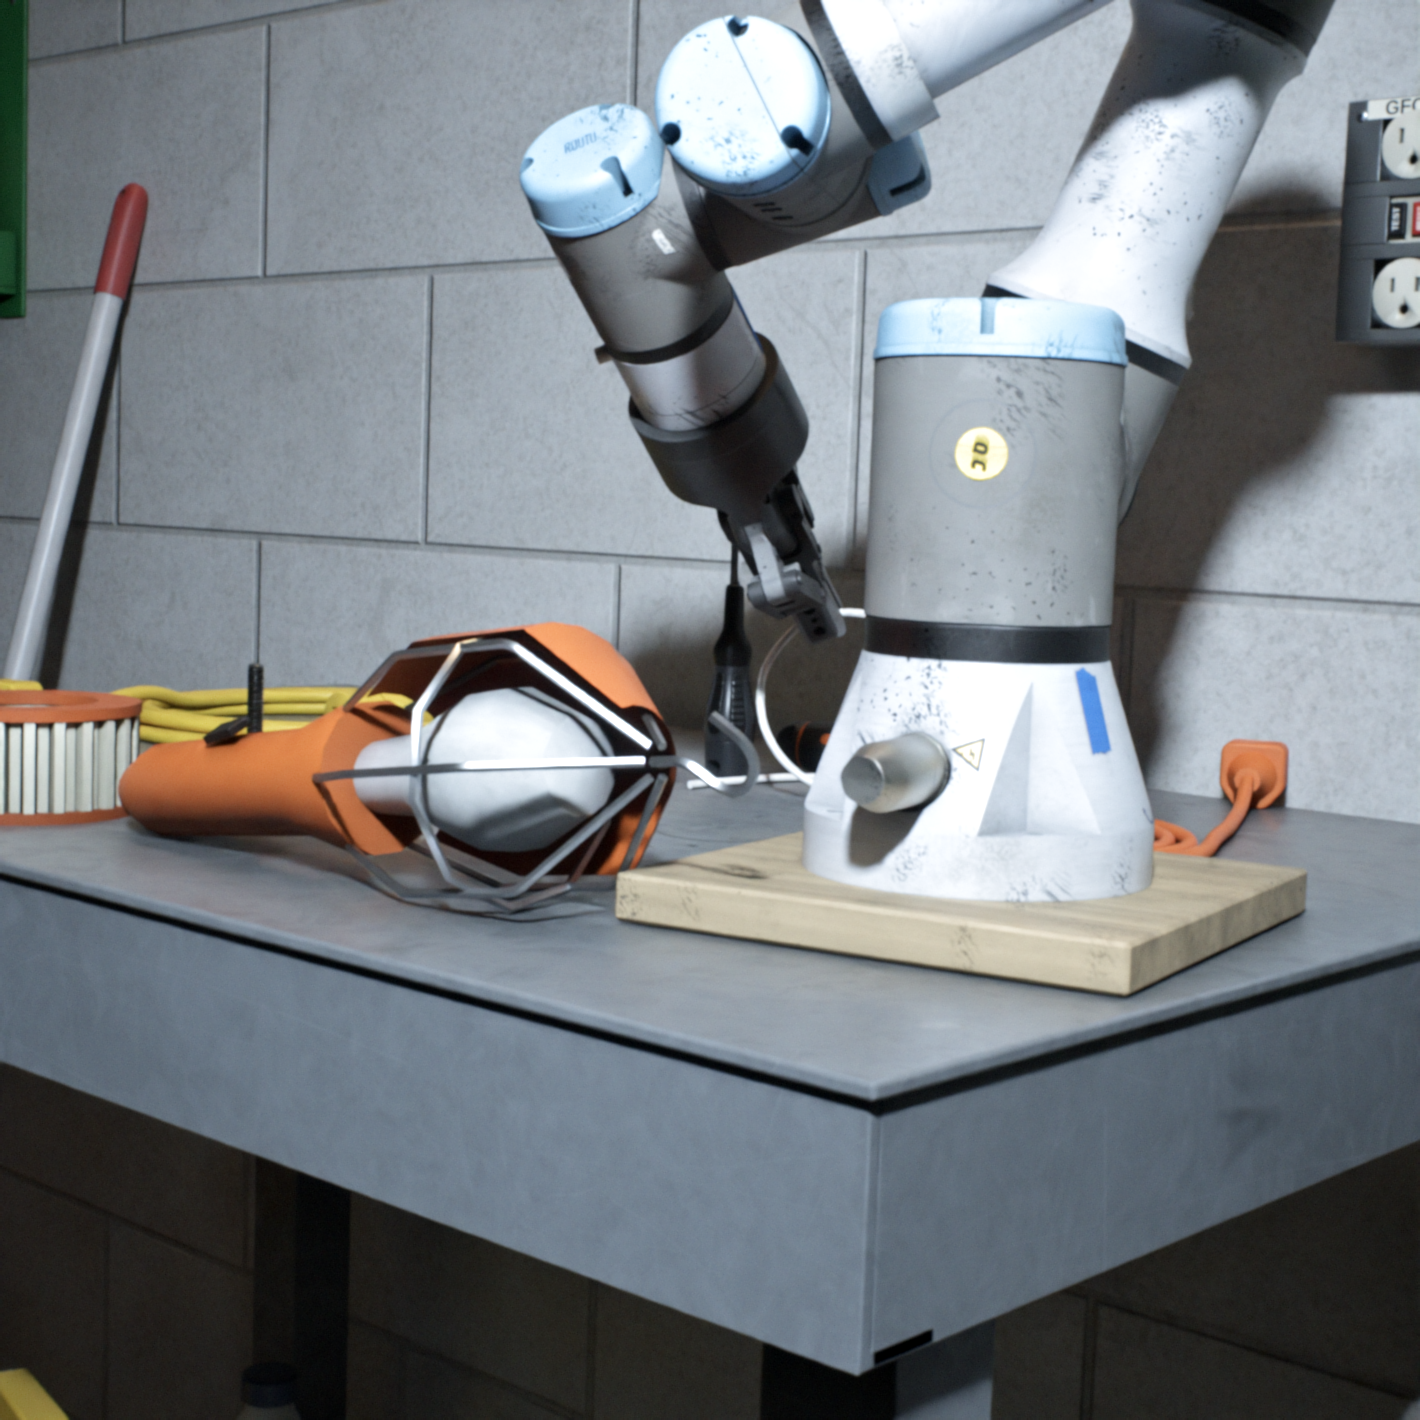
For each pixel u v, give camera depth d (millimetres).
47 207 2006
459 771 764
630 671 813
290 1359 1654
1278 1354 1231
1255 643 1223
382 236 1699
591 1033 672
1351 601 1184
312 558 1772
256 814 892
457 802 799
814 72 811
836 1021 664
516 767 763
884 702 798
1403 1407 1184
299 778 856
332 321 1743
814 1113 615
